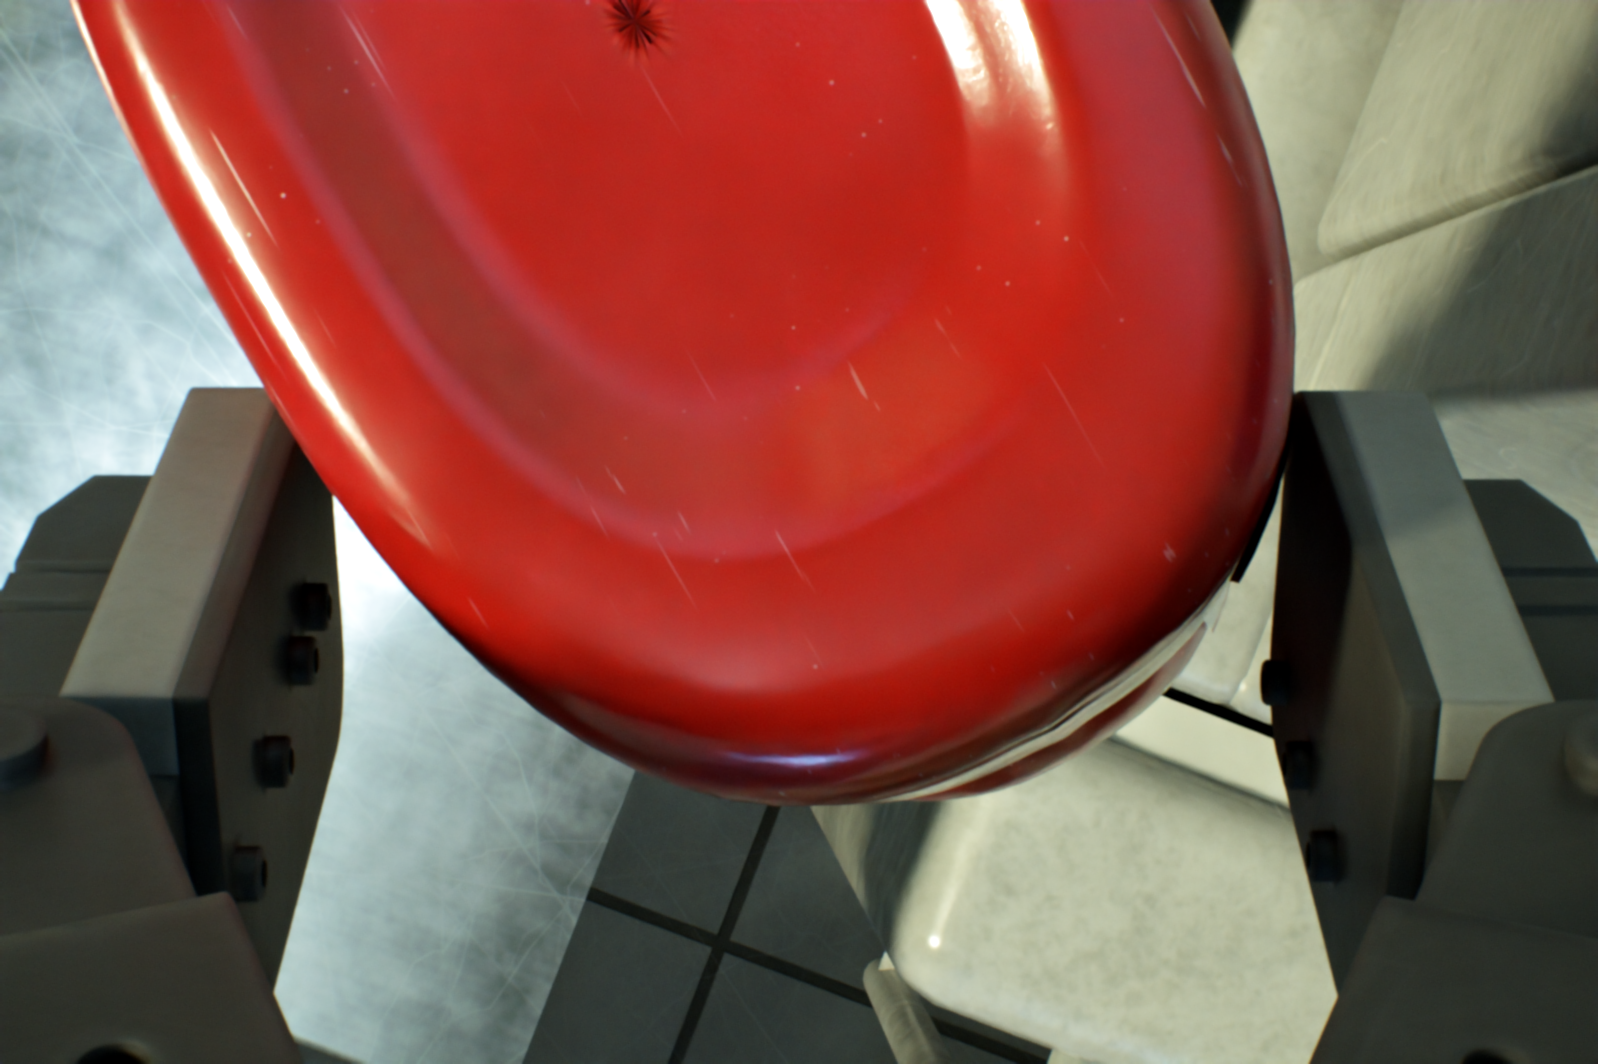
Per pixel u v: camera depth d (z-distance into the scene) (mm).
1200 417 148
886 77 153
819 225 153
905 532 148
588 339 153
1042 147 150
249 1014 110
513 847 477
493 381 152
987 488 148
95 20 155
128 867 127
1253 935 527
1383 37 522
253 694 153
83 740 136
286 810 163
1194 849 526
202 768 143
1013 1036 1366
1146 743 538
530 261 154
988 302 150
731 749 150
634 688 150
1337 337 453
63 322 473
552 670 151
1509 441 377
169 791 142
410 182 154
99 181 473
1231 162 149
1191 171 149
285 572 162
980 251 151
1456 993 111
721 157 153
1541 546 164
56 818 131
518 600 150
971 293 151
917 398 150
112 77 156
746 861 1360
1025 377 148
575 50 154
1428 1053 108
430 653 476
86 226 473
